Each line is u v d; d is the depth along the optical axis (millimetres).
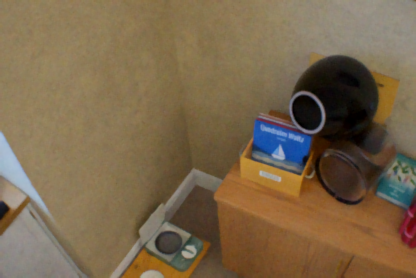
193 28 1463
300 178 1179
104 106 1316
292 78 1387
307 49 1269
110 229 1595
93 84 1228
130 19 1273
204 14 1390
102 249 1584
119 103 1386
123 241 1722
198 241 1809
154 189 1829
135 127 1527
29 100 1003
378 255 1070
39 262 1417
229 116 1702
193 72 1630
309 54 1278
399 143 1311
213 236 1974
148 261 1795
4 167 1185
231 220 1336
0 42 843
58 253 1508
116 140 1443
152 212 1885
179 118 1819
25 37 912
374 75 1182
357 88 1011
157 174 1808
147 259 1803
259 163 1225
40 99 1041
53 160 1169
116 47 1264
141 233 1698
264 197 1257
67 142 1205
